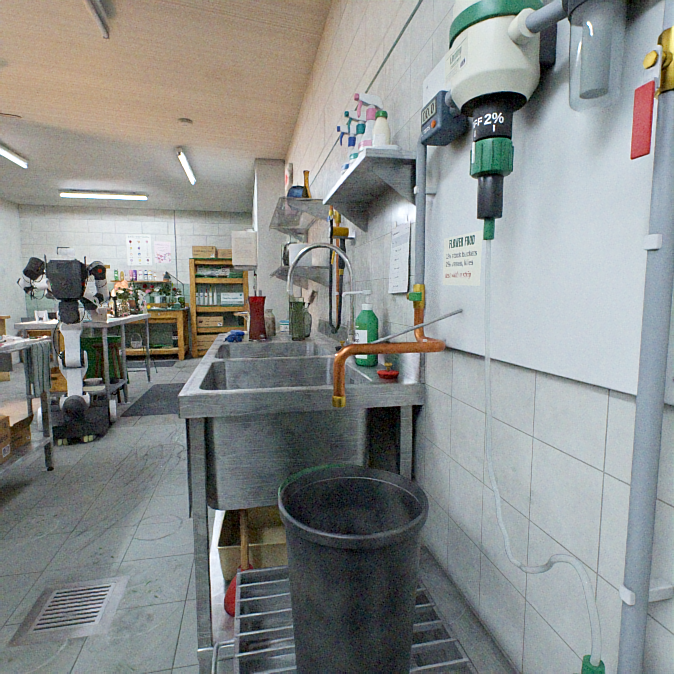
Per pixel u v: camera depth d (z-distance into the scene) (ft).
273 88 10.688
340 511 2.440
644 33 1.659
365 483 2.427
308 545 1.845
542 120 2.233
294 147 13.265
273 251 16.621
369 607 1.824
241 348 7.150
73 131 13.458
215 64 9.564
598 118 1.883
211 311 25.824
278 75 10.053
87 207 24.966
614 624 1.912
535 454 2.412
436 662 3.103
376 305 5.273
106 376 12.893
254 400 3.601
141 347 25.395
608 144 1.835
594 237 1.920
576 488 2.115
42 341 8.378
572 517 2.146
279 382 5.474
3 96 11.072
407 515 2.257
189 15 7.882
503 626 2.761
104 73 9.938
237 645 2.793
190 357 25.798
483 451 2.946
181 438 11.282
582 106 1.969
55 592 5.433
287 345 7.303
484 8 2.020
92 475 8.989
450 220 3.252
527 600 2.513
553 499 2.277
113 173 18.131
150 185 20.143
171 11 7.769
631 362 1.750
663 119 1.440
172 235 26.054
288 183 13.872
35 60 9.378
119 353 16.268
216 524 5.826
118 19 7.990
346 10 6.485
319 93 8.867
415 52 3.919
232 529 5.645
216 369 5.254
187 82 10.372
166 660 4.438
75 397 10.904
